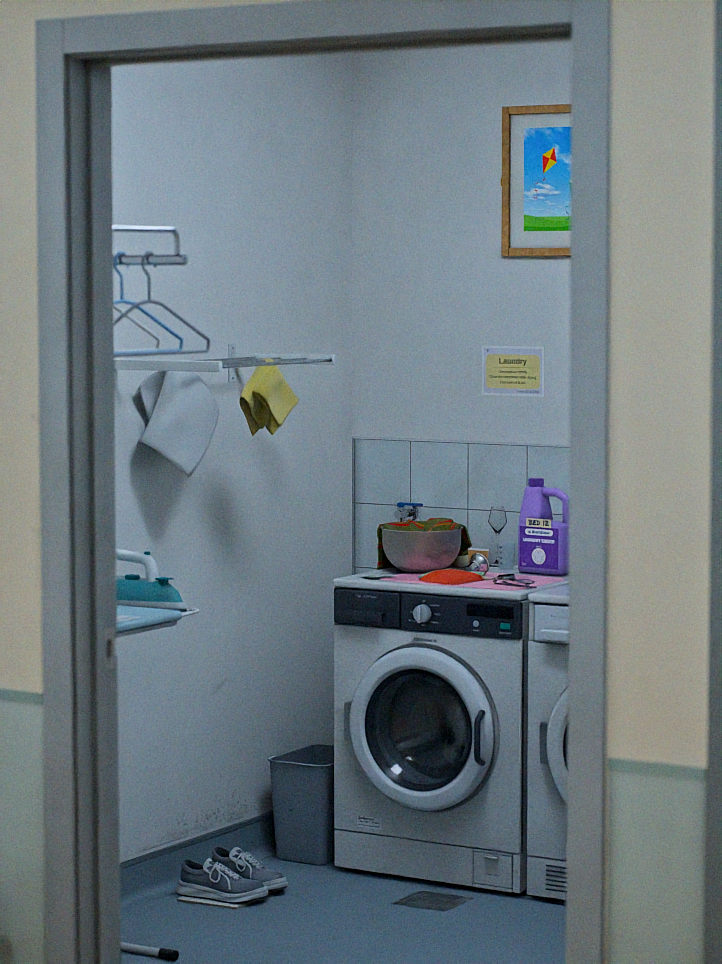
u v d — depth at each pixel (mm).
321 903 6617
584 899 3924
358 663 6862
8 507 4505
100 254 4436
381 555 7091
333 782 7038
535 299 7171
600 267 3826
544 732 6535
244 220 6978
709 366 3755
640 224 3798
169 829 6792
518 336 7209
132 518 6582
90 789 4500
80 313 4413
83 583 4456
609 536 3866
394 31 3988
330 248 7380
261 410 6663
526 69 7130
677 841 3842
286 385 6670
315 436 7354
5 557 4518
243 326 6998
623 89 3796
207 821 6951
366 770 6822
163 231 4848
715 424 3744
